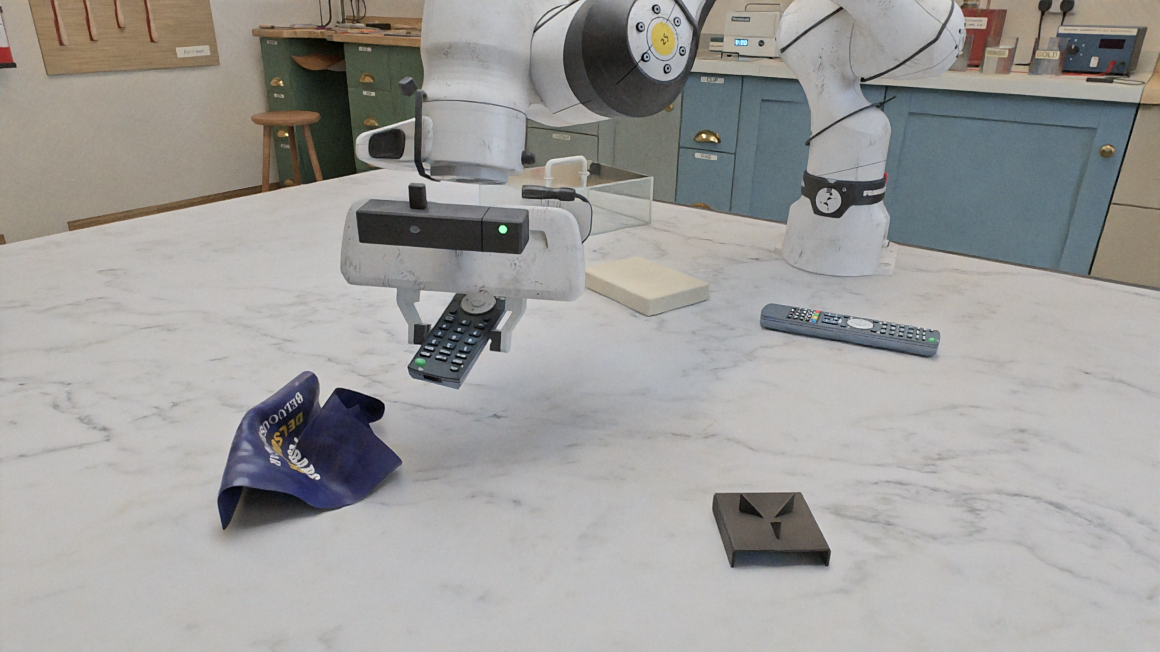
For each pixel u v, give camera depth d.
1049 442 0.725
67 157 3.492
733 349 0.910
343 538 0.584
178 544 0.575
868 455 0.700
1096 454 0.707
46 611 0.511
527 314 1.002
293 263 1.180
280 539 0.582
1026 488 0.656
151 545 0.573
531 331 0.951
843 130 1.092
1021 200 2.164
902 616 0.517
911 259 1.238
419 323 0.649
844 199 1.121
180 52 3.757
